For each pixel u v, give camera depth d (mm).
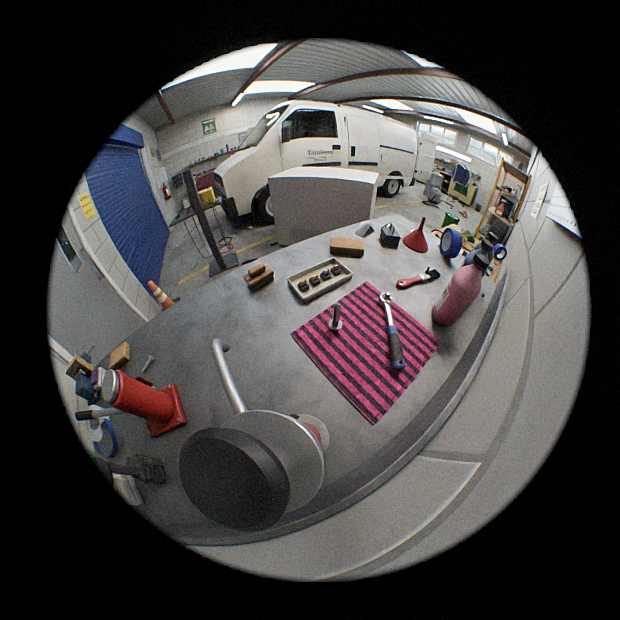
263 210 2261
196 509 131
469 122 1714
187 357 351
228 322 413
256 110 2900
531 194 413
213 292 477
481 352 240
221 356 119
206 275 1894
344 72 1231
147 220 1854
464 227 2892
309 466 70
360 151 2208
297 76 1427
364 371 334
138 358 334
